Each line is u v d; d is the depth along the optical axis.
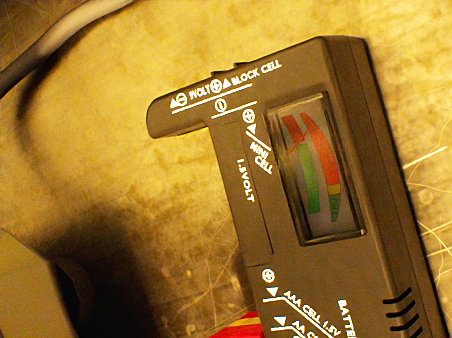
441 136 0.158
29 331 0.189
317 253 0.155
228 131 0.164
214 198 0.197
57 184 0.234
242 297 0.197
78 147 0.225
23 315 0.189
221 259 0.199
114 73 0.211
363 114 0.153
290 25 0.175
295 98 0.152
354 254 0.150
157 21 0.199
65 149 0.229
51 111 0.230
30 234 0.246
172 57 0.198
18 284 0.191
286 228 0.158
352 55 0.156
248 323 0.181
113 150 0.217
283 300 0.162
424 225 0.163
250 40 0.182
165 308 0.214
